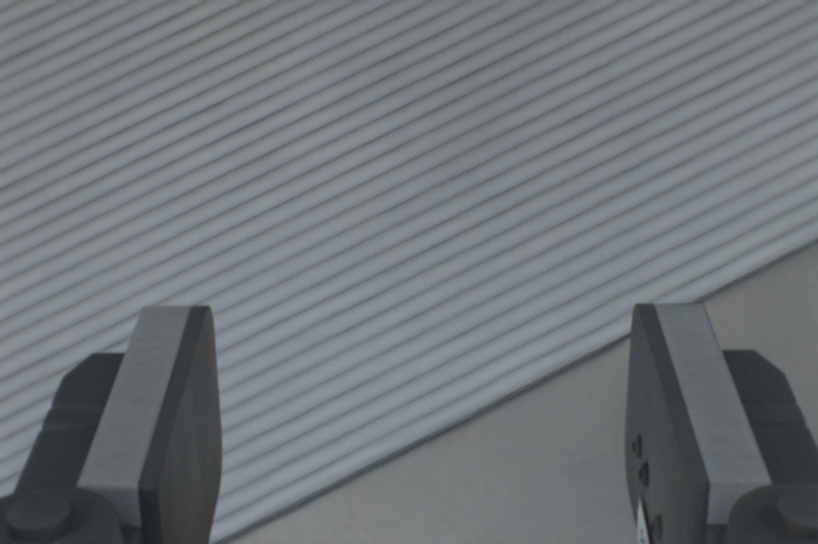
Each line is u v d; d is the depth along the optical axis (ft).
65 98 0.855
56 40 0.865
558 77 0.842
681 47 0.844
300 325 0.810
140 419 0.448
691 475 0.418
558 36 0.849
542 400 0.805
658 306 0.512
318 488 0.786
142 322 0.505
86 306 0.820
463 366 0.799
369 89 0.846
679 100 0.835
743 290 0.816
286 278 0.818
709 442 0.434
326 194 0.830
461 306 0.809
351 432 0.793
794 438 0.460
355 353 0.805
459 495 0.794
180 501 0.457
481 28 0.853
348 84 0.848
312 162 0.836
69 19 0.868
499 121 0.837
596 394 0.805
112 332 0.815
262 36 0.859
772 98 0.832
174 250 0.826
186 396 0.469
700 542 0.423
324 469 0.788
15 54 0.864
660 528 0.466
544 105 0.838
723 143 0.827
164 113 0.849
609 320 0.802
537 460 0.797
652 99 0.836
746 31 0.844
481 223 0.821
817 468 0.445
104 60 0.860
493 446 0.800
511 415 0.804
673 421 0.444
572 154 0.829
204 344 0.509
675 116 0.832
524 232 0.818
